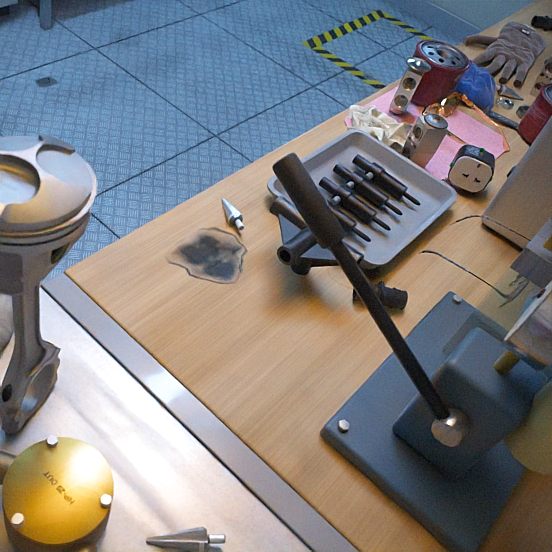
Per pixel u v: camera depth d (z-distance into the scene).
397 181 0.943
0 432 0.595
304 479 0.621
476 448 0.581
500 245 0.928
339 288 0.806
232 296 0.763
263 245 0.833
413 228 0.911
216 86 2.771
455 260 0.886
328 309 0.779
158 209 2.174
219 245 0.816
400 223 0.915
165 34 2.993
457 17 3.536
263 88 2.834
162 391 0.657
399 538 0.599
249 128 2.604
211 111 2.634
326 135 1.035
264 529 0.581
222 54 2.968
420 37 3.504
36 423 0.608
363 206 0.889
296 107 2.780
